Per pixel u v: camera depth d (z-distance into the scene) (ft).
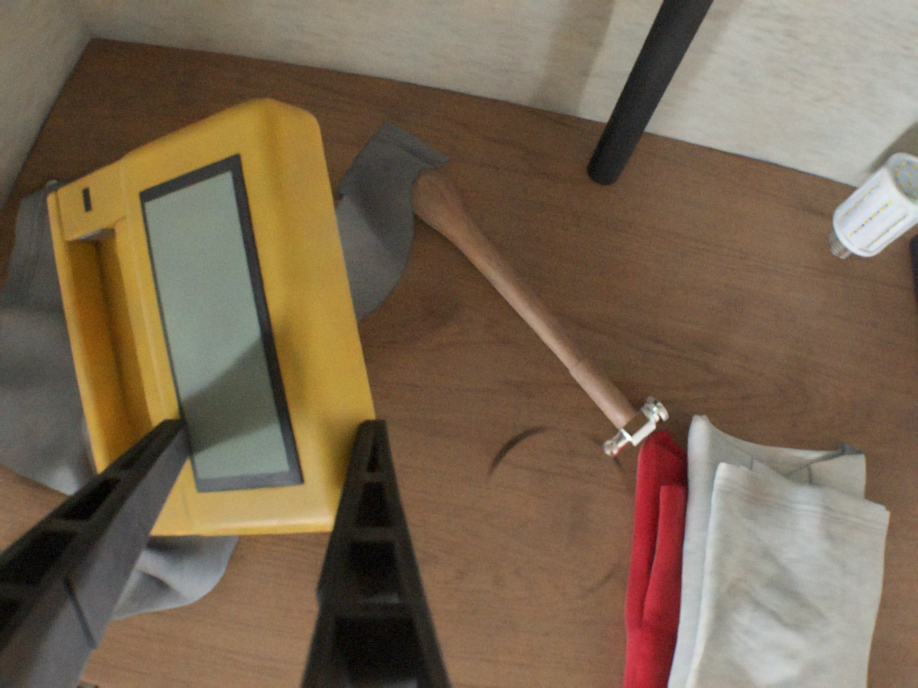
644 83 1.428
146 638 1.292
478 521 1.455
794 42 1.480
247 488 0.405
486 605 1.394
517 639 1.376
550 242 1.715
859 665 1.365
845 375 1.677
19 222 1.488
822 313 1.735
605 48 1.622
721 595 1.358
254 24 1.713
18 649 0.229
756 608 1.366
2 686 0.215
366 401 0.427
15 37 1.472
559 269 1.690
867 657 1.380
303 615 1.347
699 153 1.873
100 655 1.267
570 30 1.588
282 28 1.716
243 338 0.392
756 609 1.365
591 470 1.520
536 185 1.771
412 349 1.576
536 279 1.674
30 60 1.559
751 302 1.720
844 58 1.486
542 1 1.519
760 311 1.714
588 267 1.702
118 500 0.325
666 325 1.669
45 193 1.519
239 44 1.791
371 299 1.599
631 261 1.722
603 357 1.620
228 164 0.386
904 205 1.463
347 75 1.836
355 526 0.313
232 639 1.314
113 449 0.479
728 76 1.627
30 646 0.237
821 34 1.438
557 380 1.587
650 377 1.615
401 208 1.651
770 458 1.563
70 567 0.274
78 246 0.478
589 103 1.817
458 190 1.740
